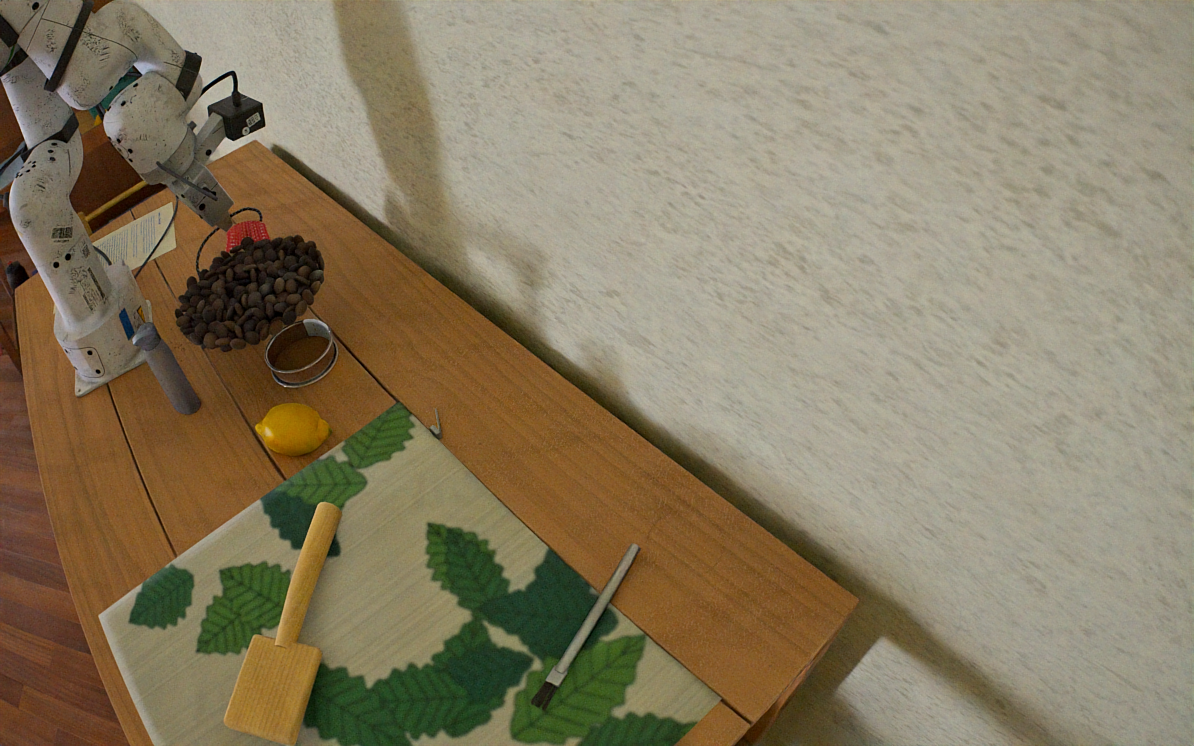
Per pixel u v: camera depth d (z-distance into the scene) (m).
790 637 0.488
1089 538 0.323
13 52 0.478
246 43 0.977
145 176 0.617
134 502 0.588
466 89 0.576
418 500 0.586
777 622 0.498
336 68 0.756
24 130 0.588
